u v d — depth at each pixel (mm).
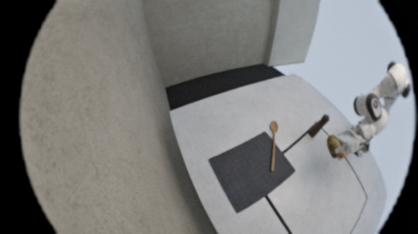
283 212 321
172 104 2023
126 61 361
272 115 661
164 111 1152
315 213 277
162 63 1963
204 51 2190
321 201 307
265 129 597
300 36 2626
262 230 284
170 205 305
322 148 490
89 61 124
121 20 291
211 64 2496
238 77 2587
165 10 1270
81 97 103
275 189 394
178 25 1576
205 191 406
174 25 1545
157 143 511
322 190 341
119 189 133
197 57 2223
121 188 140
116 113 225
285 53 2950
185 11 1429
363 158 364
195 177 444
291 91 828
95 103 144
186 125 622
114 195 112
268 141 546
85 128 104
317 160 450
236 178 438
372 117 159
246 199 377
